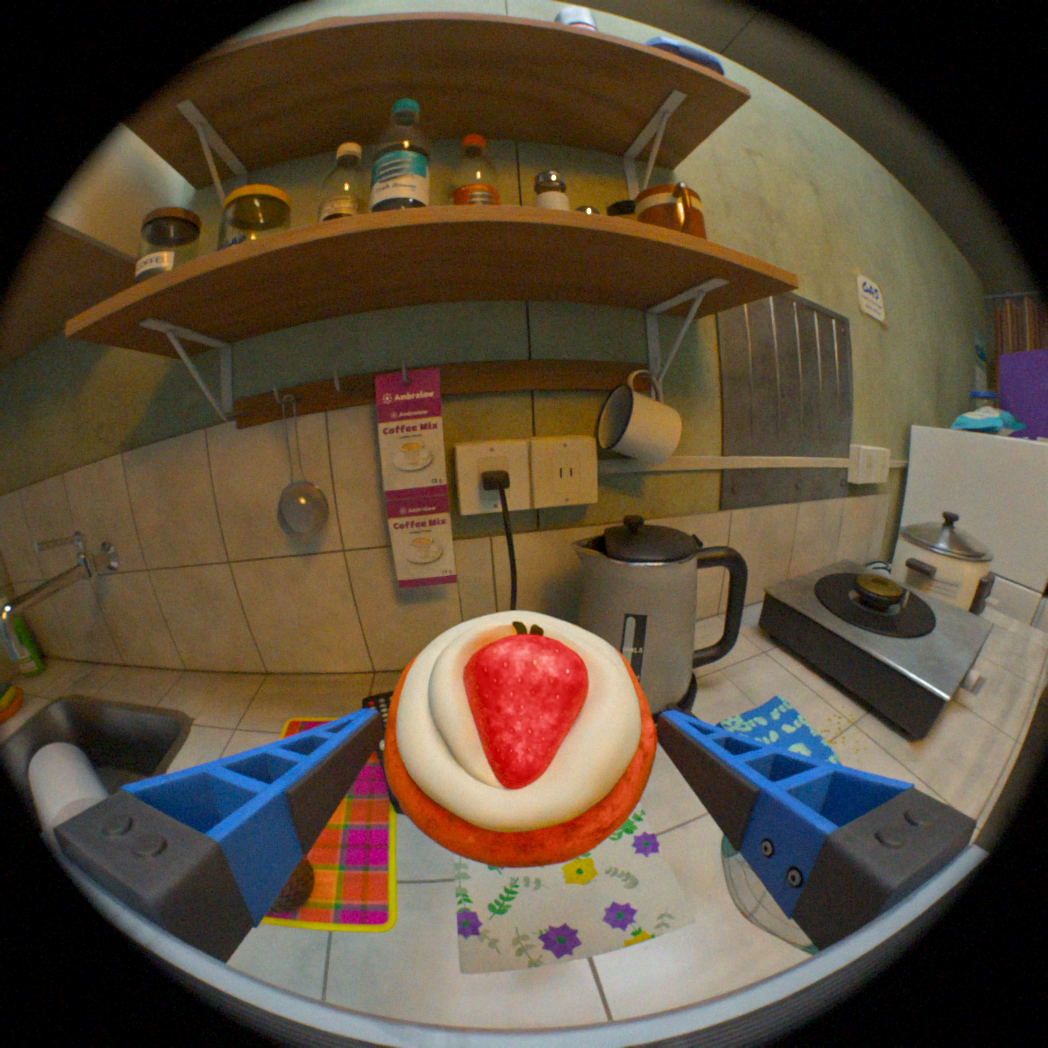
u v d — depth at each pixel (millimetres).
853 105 450
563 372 447
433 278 321
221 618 441
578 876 212
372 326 399
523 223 221
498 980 125
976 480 442
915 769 195
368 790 298
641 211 291
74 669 352
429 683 74
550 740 64
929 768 186
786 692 386
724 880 180
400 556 424
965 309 630
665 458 435
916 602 363
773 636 510
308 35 106
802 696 369
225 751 308
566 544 516
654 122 278
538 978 127
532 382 443
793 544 617
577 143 347
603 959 137
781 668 436
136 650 414
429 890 199
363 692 465
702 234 277
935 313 588
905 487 711
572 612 547
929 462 577
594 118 288
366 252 235
